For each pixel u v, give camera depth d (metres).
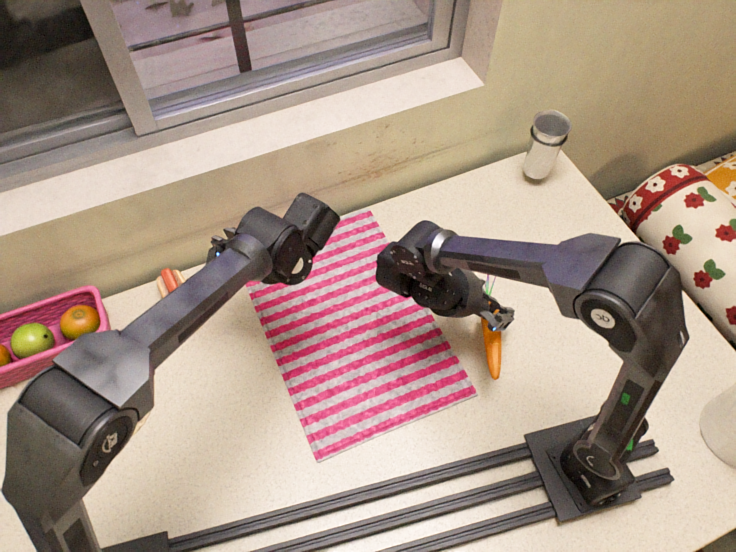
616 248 0.606
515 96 1.138
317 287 1.068
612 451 0.716
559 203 1.185
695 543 0.846
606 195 1.640
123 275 1.065
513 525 0.838
